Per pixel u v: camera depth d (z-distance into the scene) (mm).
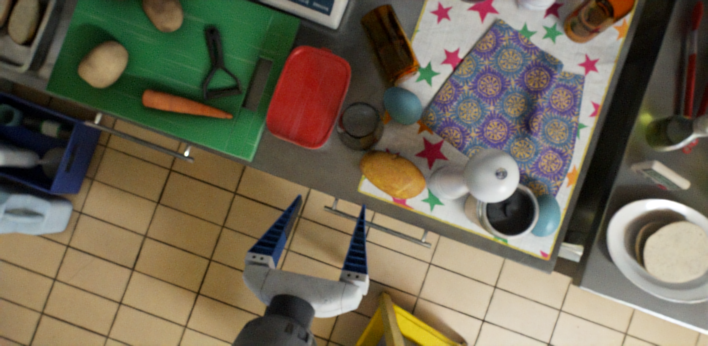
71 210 1712
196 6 871
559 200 873
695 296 845
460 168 712
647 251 830
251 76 868
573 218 1081
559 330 1708
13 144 1710
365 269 623
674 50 885
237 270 1715
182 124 864
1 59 866
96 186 1725
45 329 1707
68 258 1716
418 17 886
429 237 1719
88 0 872
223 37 869
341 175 876
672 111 881
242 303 1711
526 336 1709
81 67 824
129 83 866
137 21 870
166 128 863
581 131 878
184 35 869
